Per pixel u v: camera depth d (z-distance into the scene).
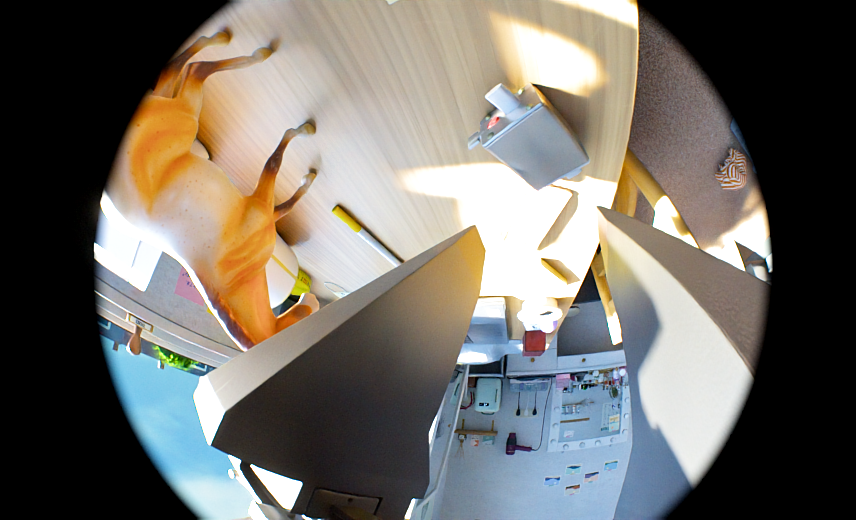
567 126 0.109
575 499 1.221
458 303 0.064
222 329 0.377
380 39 0.089
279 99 0.118
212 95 0.097
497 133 0.116
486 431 1.798
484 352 0.684
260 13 0.055
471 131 0.145
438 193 0.204
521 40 0.082
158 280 0.238
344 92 0.121
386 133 0.152
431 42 0.091
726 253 0.964
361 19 0.076
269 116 0.130
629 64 0.069
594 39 0.066
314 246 0.303
